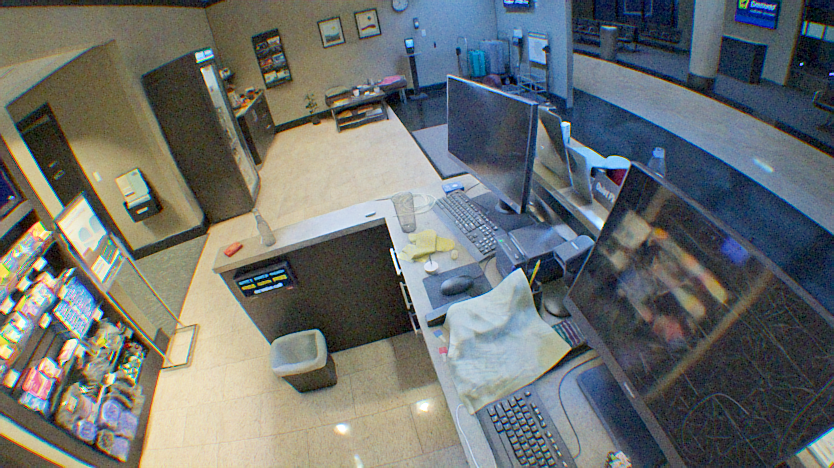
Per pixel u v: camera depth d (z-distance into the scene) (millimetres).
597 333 653
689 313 446
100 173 2742
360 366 1984
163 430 1679
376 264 1723
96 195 2835
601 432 683
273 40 5089
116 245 1770
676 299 473
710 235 414
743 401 329
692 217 446
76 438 1110
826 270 1629
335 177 4044
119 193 2949
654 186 520
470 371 865
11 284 981
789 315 283
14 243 1167
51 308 1299
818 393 227
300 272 1631
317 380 1817
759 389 308
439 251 1312
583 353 869
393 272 1782
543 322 945
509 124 1017
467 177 1716
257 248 1533
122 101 2452
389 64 5951
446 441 1546
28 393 924
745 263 354
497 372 846
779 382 282
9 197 1055
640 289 552
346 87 6009
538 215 1386
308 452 1569
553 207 1381
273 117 5947
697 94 5054
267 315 1739
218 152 3236
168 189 3140
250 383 1957
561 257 872
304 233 1561
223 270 1490
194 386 1959
